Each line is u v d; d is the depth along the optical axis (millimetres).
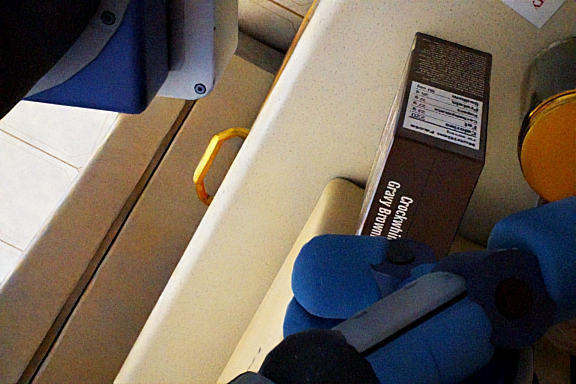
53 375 994
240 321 828
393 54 692
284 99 724
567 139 598
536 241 153
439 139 571
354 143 731
